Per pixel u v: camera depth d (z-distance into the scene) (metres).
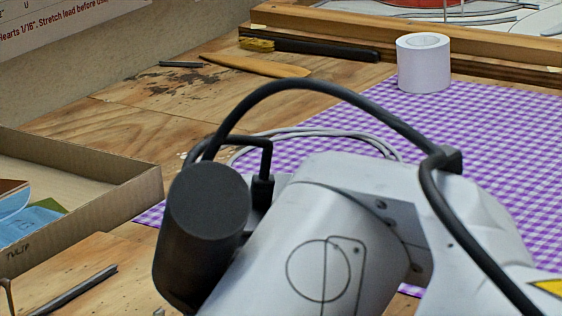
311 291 0.473
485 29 1.342
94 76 1.374
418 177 0.420
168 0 1.451
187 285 0.531
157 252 0.531
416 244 0.494
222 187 0.486
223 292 0.483
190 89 1.353
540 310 0.375
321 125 1.216
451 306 0.425
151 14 1.431
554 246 0.932
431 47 1.255
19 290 0.909
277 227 0.493
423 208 0.463
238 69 1.404
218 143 0.551
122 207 1.039
